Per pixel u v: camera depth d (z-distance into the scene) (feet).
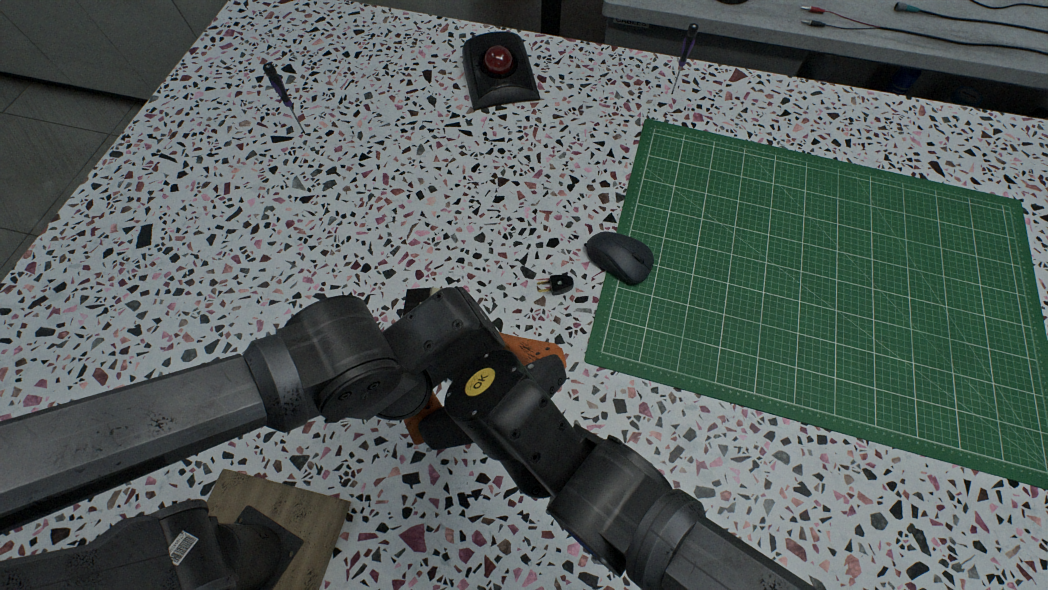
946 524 1.871
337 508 1.803
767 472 1.942
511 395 0.981
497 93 2.746
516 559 1.793
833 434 2.012
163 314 2.189
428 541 1.813
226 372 0.865
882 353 2.161
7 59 5.830
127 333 2.146
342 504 1.809
